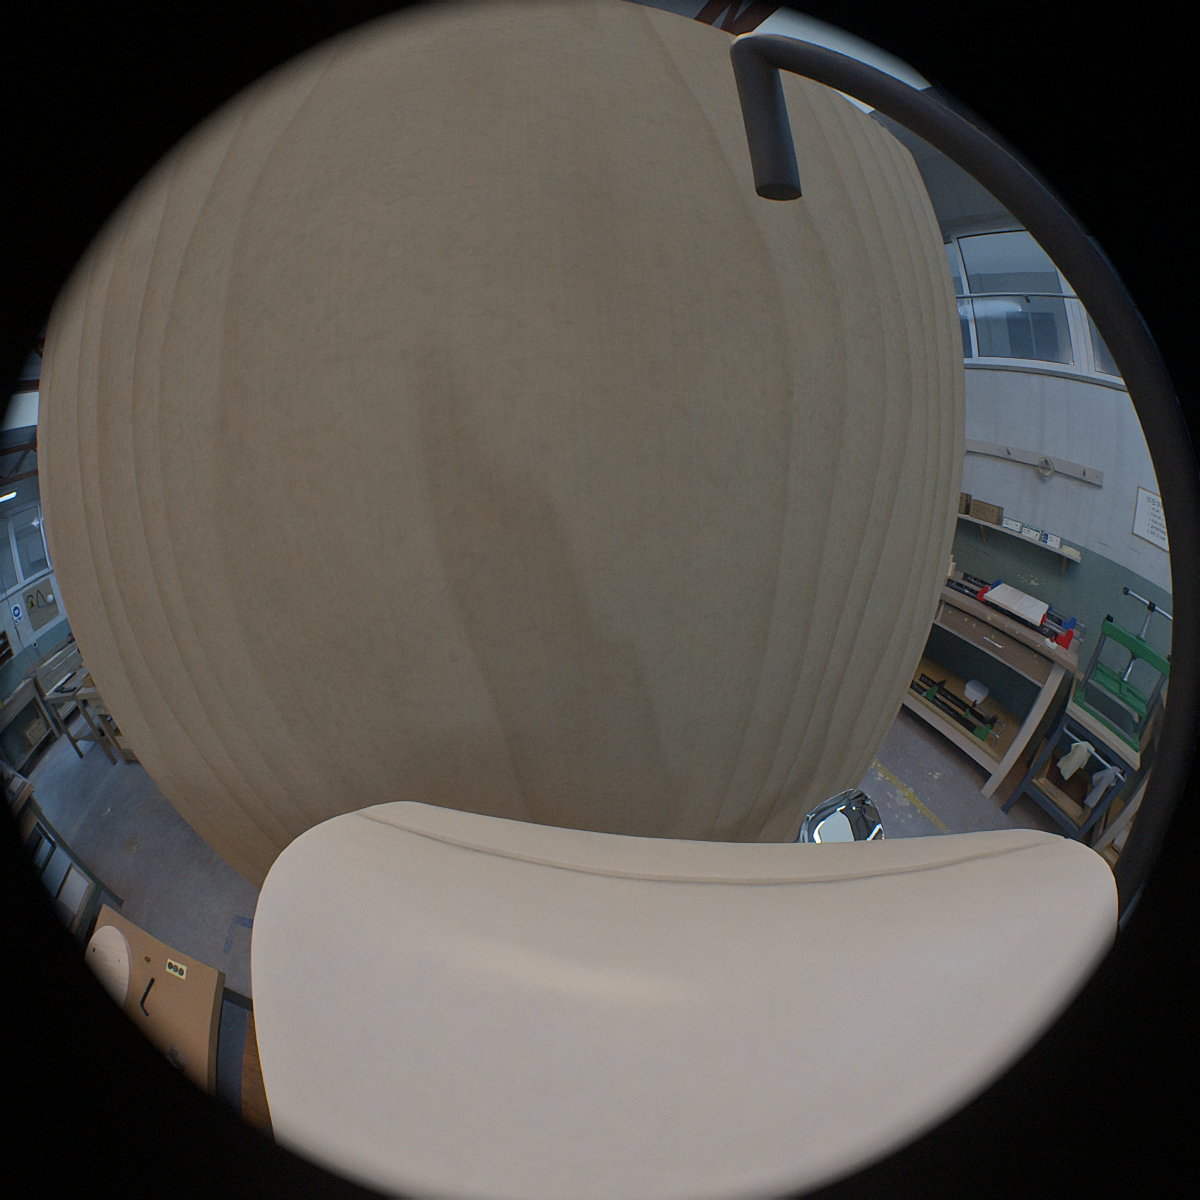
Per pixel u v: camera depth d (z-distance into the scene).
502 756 0.136
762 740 0.182
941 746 1.222
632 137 0.053
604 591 0.120
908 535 0.157
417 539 0.097
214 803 0.106
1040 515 0.795
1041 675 0.645
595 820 0.170
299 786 0.117
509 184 0.058
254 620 0.088
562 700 0.133
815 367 0.106
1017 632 0.758
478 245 0.066
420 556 0.099
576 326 0.084
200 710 0.090
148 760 0.083
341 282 0.059
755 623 0.144
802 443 0.117
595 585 0.118
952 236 0.569
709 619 0.136
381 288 0.064
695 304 0.088
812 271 0.088
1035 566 0.874
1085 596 0.567
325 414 0.075
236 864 0.126
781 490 0.123
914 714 1.488
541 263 0.073
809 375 0.106
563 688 0.131
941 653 1.575
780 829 0.258
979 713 1.060
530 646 0.120
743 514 0.122
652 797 0.174
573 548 0.111
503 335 0.081
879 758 1.300
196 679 0.086
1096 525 0.453
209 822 0.109
